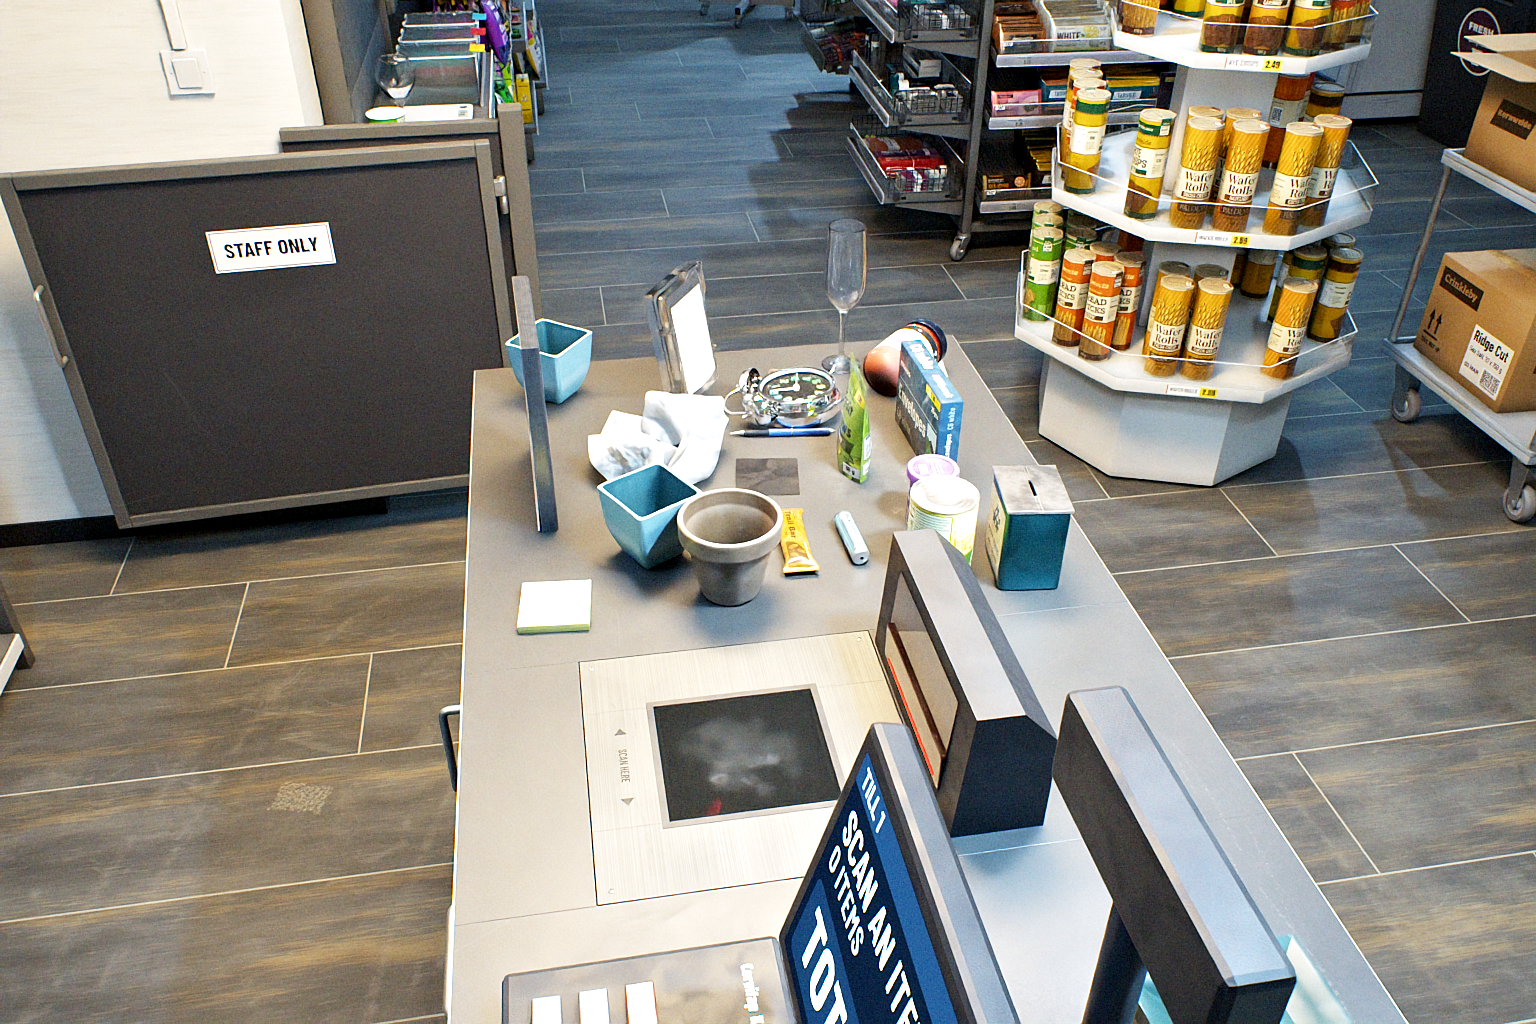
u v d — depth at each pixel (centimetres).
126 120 250.2
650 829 110.3
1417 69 557.9
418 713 252.7
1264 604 283.8
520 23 522.2
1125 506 316.3
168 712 252.4
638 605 136.3
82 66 243.3
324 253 261.5
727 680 126.4
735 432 165.6
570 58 665.2
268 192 251.9
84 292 254.0
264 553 297.3
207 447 279.3
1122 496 320.1
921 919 67.8
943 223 474.2
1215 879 60.3
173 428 274.9
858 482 156.8
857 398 152.0
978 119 417.0
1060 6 407.1
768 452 162.8
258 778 237.8
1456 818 231.6
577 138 554.8
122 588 285.8
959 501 135.9
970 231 440.4
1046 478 137.9
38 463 288.5
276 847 224.1
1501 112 302.5
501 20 381.8
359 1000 198.7
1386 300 419.6
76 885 216.9
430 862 221.5
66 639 270.9
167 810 231.1
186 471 281.3
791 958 85.4
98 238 248.8
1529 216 484.4
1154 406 312.4
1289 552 300.4
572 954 99.6
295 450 284.9
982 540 146.8
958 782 106.7
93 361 262.3
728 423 168.9
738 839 109.4
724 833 110.0
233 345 267.7
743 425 168.5
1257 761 243.2
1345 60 272.8
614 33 710.0
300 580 288.7
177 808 231.5
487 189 261.5
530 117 523.4
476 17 352.8
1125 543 303.0
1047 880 106.0
